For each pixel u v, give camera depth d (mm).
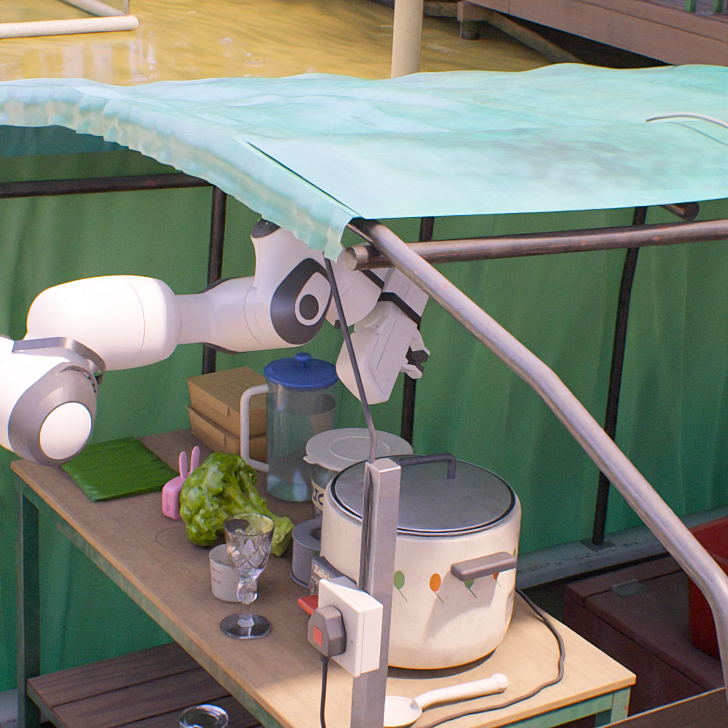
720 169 2232
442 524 2385
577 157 2168
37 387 2066
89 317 2121
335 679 2435
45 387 2065
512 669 2484
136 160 3080
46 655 3393
